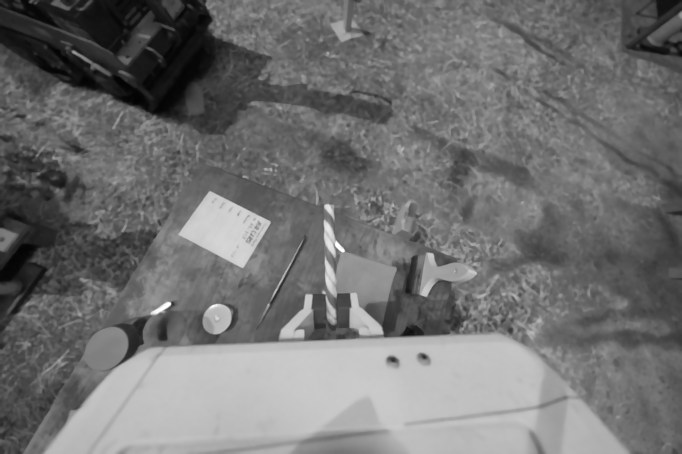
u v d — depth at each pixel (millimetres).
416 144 1528
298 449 75
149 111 1414
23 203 1236
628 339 1294
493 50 1815
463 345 109
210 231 439
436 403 85
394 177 1450
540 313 1294
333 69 1641
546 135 1632
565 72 1813
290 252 442
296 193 1371
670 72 1907
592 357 1253
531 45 1864
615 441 71
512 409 84
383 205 1394
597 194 1534
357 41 1730
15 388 1025
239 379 93
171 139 1398
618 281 1382
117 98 1444
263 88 1552
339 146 1479
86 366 369
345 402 86
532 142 1606
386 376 95
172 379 93
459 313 1260
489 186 1486
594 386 1214
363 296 423
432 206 1418
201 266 423
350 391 89
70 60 1172
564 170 1565
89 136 1366
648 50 1947
